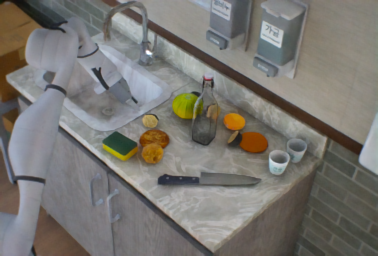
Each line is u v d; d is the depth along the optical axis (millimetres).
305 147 1690
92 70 1600
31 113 1183
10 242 1117
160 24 2028
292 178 1661
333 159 1712
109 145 1689
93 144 1735
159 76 2011
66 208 2244
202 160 1702
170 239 1682
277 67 1581
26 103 2030
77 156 1905
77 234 2297
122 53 2110
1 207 2574
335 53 1517
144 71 2024
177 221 1549
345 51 1490
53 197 2298
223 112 1876
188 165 1684
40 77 1972
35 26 2428
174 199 1582
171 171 1663
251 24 1695
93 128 1786
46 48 1213
